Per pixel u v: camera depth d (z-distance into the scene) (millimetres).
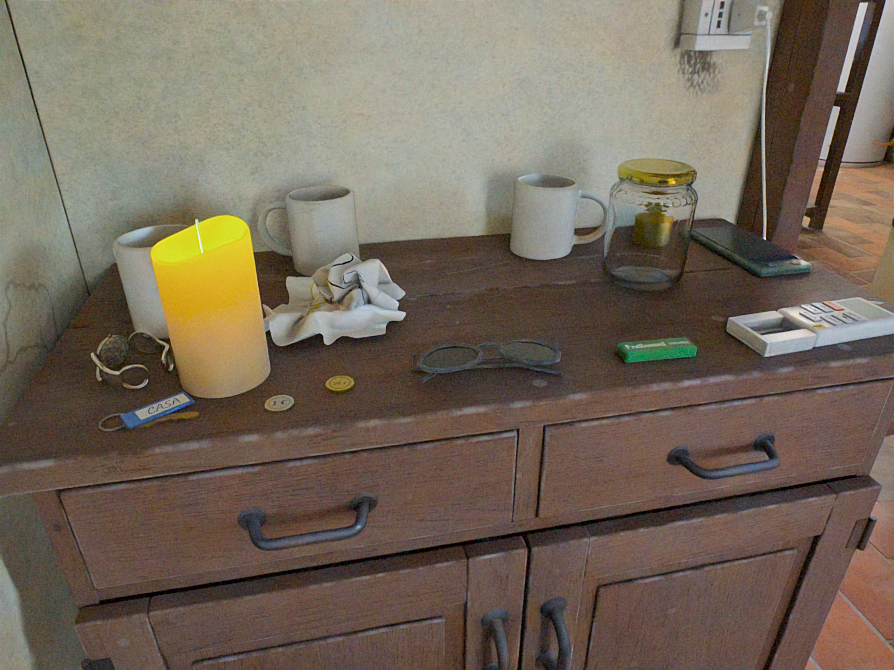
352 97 771
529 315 654
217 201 793
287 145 780
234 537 558
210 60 720
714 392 550
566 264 783
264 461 483
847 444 681
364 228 850
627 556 658
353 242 744
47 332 678
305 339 608
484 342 602
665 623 735
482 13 759
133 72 709
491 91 803
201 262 462
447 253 818
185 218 794
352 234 739
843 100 2886
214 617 573
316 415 495
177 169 766
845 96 2865
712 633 766
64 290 735
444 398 516
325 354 581
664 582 698
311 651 626
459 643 679
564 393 522
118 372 516
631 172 660
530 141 844
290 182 802
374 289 626
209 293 475
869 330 599
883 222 3280
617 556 655
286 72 742
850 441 680
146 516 528
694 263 785
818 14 775
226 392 515
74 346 596
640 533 646
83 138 728
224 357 502
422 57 767
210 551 560
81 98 709
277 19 715
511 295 699
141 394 522
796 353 581
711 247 824
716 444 636
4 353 582
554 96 824
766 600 759
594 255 811
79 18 674
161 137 746
